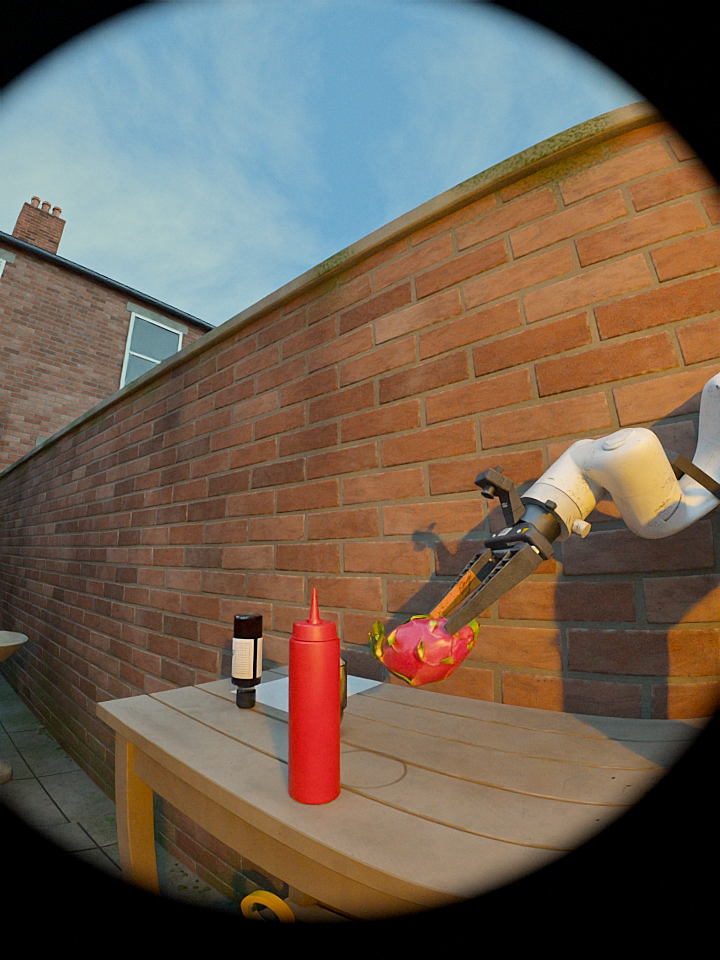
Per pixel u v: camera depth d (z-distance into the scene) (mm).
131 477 1782
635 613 551
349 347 1045
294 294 1221
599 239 679
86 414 2314
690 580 510
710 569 497
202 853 1037
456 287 870
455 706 630
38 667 2251
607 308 655
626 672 537
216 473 1340
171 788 488
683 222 583
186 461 1486
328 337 1107
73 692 1824
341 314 1090
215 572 1236
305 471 1067
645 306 614
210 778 406
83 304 6075
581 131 701
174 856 1117
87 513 2067
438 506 800
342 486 973
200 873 1024
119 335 6448
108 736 1522
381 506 889
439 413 837
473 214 872
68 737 1797
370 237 1036
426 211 928
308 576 987
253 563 1127
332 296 1128
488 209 848
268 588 1068
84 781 1541
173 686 1275
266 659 1025
